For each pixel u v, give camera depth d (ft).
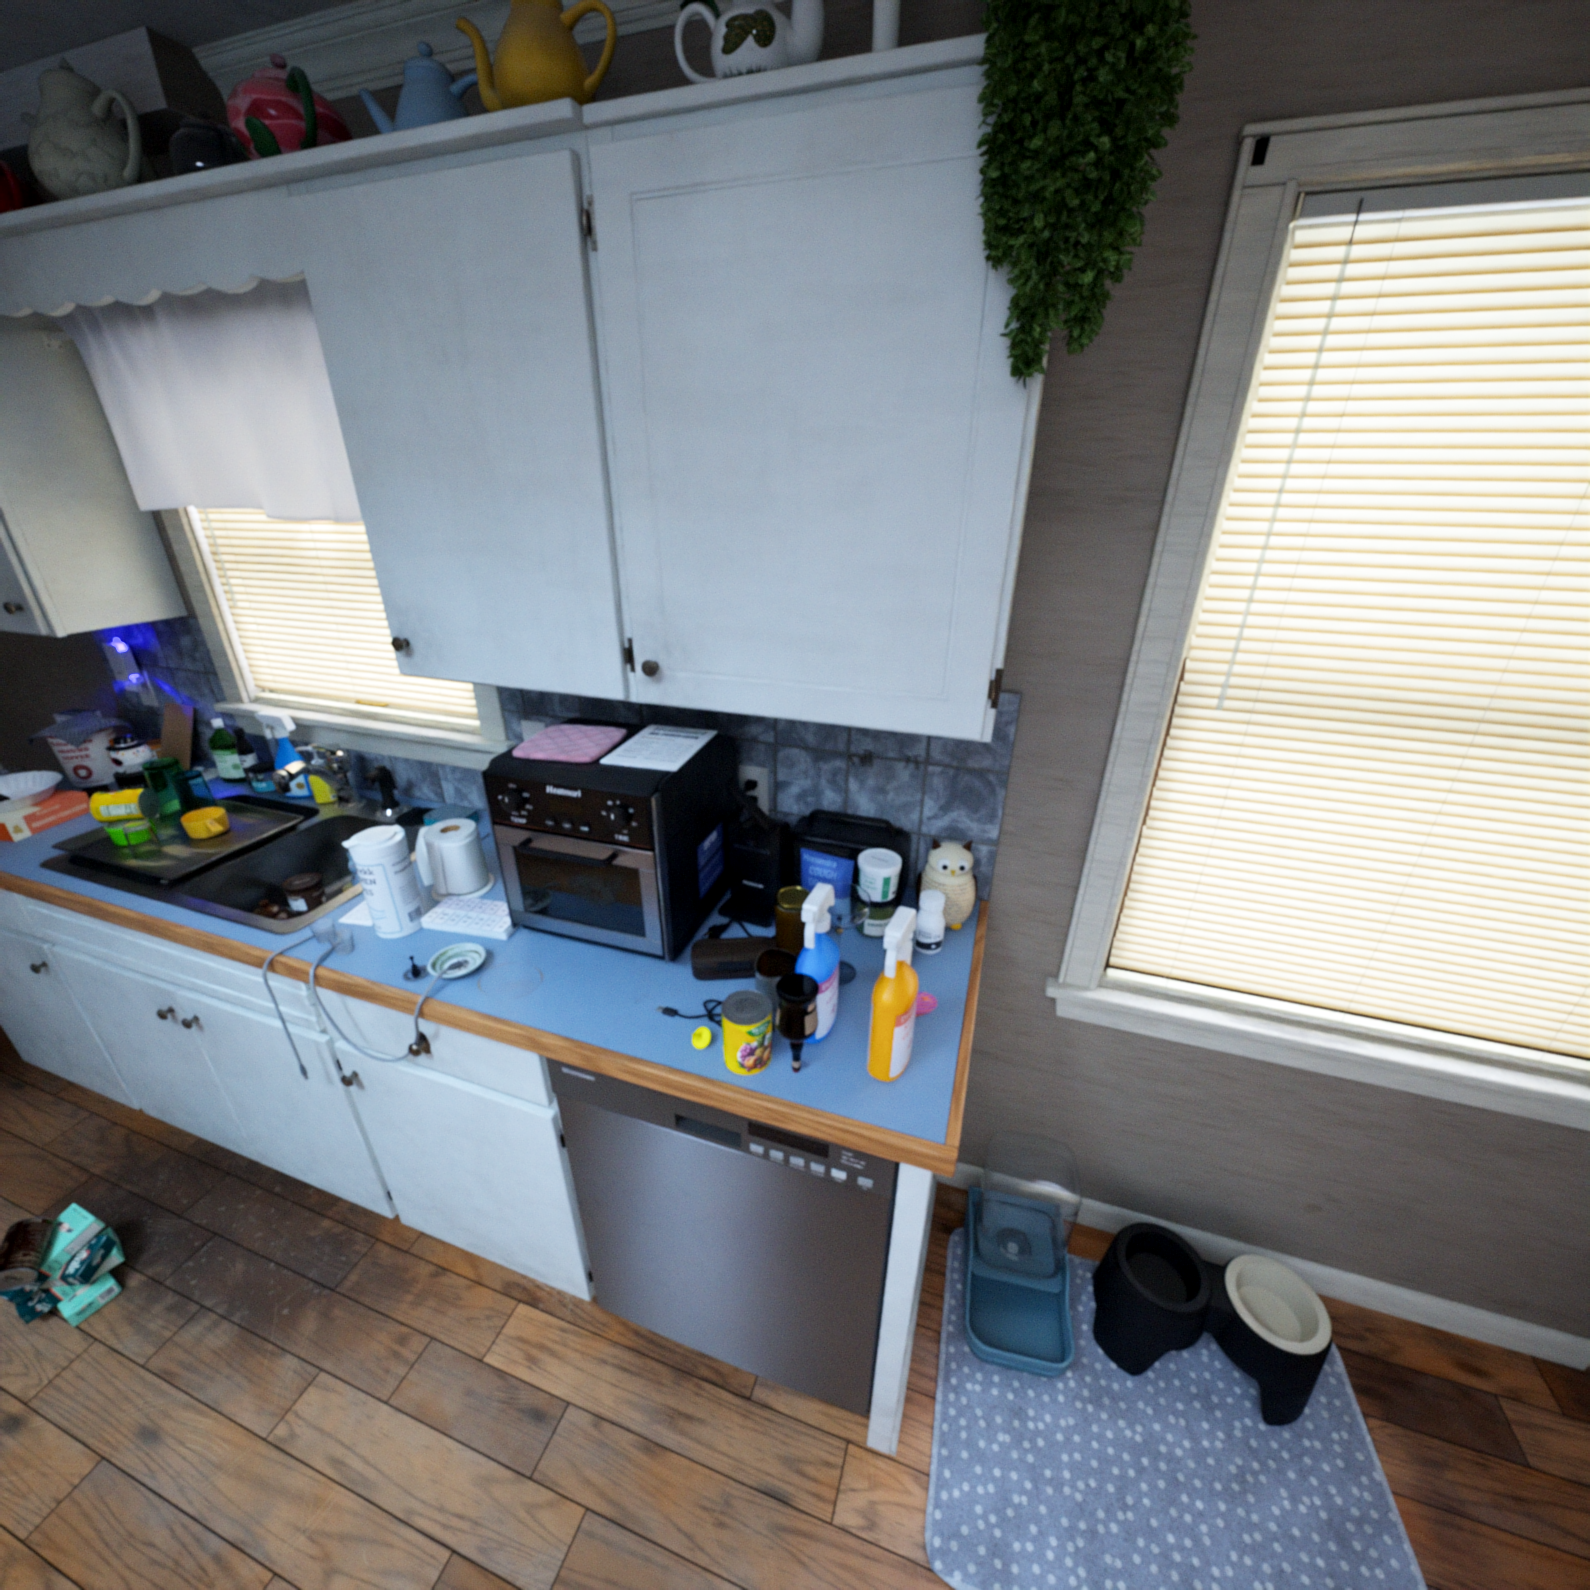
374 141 2.972
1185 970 4.552
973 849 4.612
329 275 3.346
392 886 4.169
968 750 4.342
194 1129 5.898
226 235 3.508
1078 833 4.361
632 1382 4.641
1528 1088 3.949
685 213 2.746
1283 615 3.568
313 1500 4.064
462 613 3.922
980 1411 4.487
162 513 5.765
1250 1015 4.491
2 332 4.853
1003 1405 4.522
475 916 4.408
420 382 3.422
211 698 6.590
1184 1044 4.727
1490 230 2.783
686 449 3.131
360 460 3.725
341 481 4.649
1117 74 2.079
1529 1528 3.966
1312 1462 4.246
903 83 2.417
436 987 3.892
